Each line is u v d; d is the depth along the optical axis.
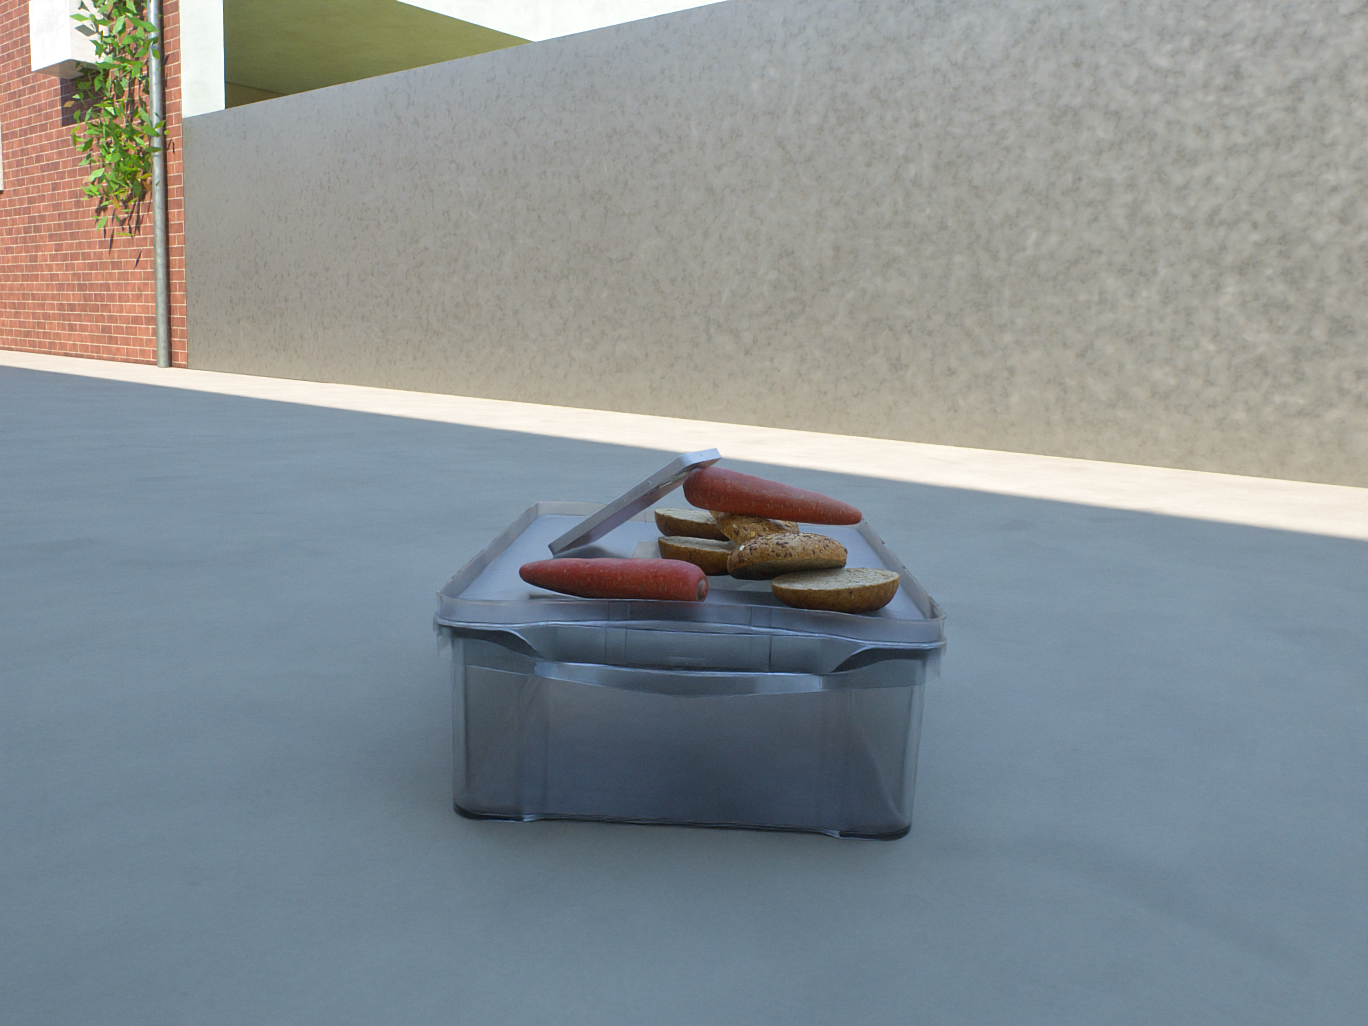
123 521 1.956
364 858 0.750
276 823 0.797
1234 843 0.830
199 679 1.110
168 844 0.758
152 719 0.994
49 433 3.361
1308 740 1.066
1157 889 0.752
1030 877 0.762
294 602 1.434
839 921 0.693
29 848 0.744
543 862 0.755
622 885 0.727
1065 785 0.928
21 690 1.056
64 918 0.660
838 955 0.654
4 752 0.905
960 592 1.660
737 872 0.752
